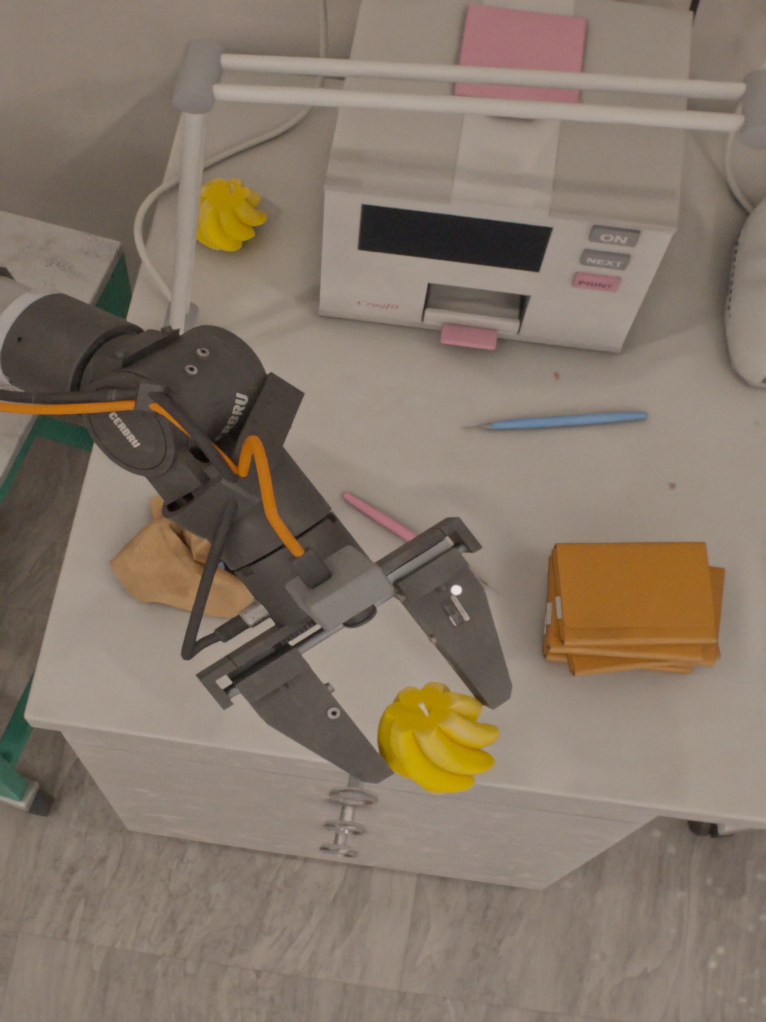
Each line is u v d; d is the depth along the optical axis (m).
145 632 1.062
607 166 0.987
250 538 0.720
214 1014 1.673
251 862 1.740
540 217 0.983
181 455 0.712
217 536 0.713
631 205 0.975
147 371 0.711
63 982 1.688
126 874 1.737
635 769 1.018
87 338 0.736
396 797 1.220
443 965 1.690
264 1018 1.670
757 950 1.690
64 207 1.560
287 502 0.720
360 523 1.093
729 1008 1.665
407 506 1.098
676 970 1.683
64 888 1.731
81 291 1.275
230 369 0.729
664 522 1.090
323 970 1.690
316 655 1.054
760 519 1.090
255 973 1.690
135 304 1.168
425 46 1.029
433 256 1.050
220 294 1.171
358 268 1.083
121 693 1.045
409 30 1.035
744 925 1.702
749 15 1.126
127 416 0.714
